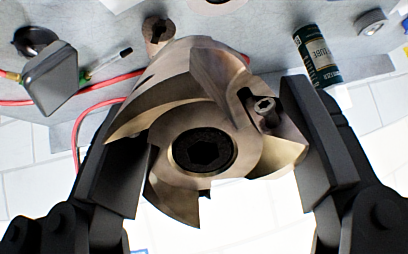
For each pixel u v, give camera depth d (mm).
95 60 313
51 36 210
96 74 360
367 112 615
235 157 52
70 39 240
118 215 50
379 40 491
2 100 312
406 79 655
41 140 576
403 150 587
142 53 339
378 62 639
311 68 353
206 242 526
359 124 605
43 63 162
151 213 542
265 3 272
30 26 184
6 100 318
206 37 68
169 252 518
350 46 511
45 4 167
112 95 484
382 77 651
